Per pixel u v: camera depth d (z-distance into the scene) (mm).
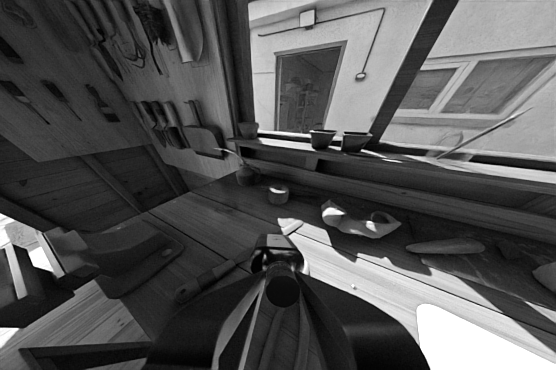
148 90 713
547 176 281
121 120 879
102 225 1061
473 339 202
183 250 321
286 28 1590
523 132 1280
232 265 279
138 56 546
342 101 1756
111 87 797
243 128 528
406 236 365
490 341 200
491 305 239
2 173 675
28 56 587
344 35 1424
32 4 557
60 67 653
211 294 66
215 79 505
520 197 382
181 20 395
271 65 1822
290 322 217
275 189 476
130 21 522
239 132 635
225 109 564
